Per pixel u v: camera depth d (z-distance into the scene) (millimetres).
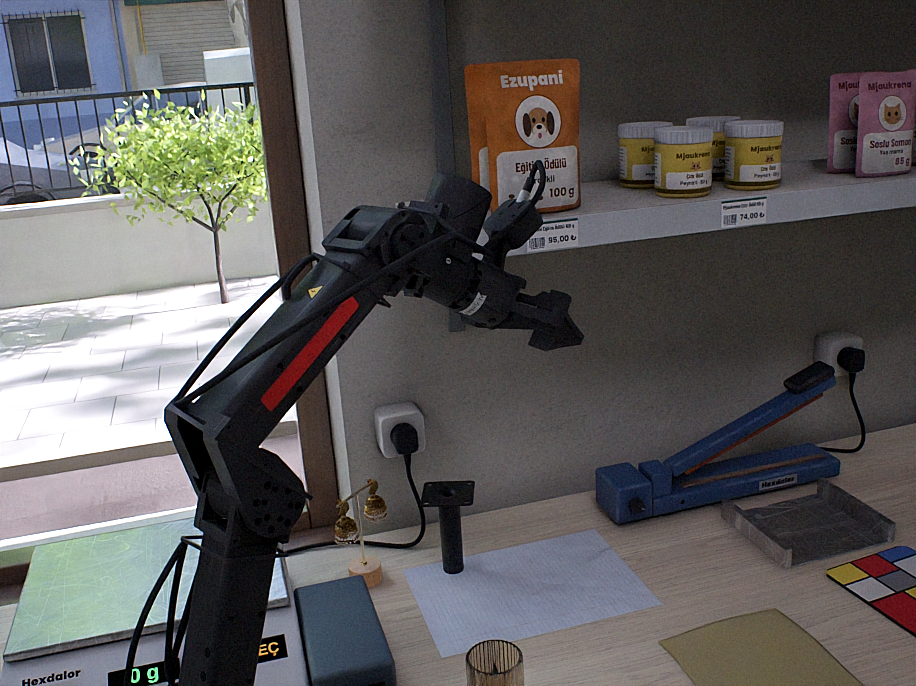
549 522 1378
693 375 1504
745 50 1370
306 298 767
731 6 1344
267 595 763
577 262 1387
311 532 1550
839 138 1254
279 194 1397
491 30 1252
